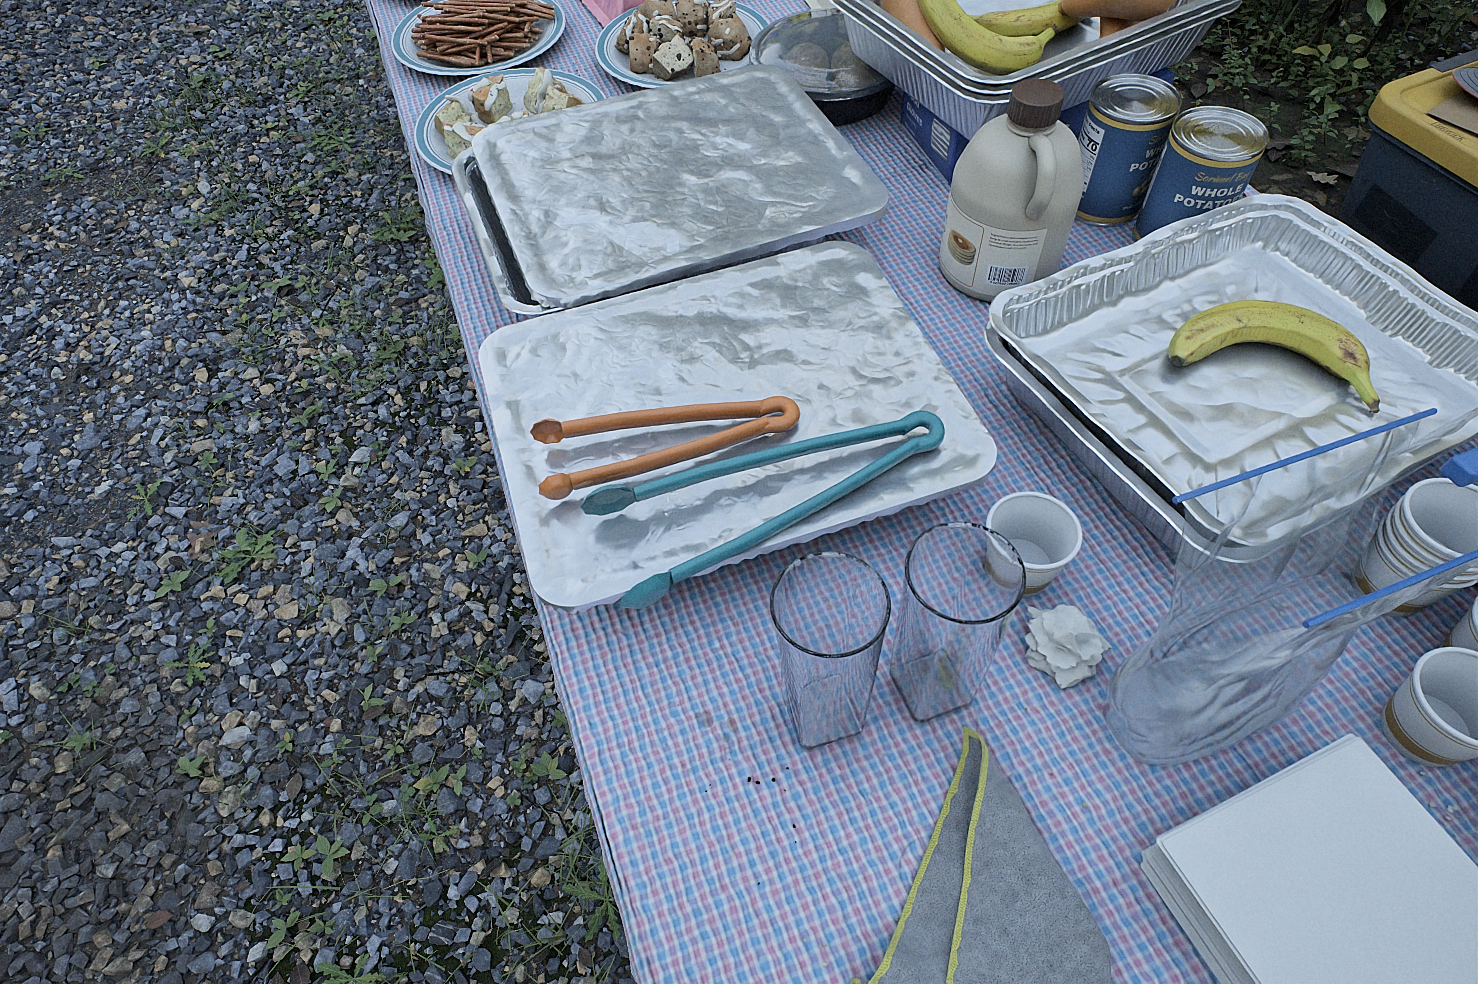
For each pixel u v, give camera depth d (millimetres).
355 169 2254
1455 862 476
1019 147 705
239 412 1787
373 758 1352
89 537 1624
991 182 718
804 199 796
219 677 1442
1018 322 698
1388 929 458
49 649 1486
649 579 542
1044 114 687
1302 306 734
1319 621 388
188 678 1427
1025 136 703
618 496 591
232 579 1554
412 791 1306
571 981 1161
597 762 569
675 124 868
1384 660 585
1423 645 591
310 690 1422
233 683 1434
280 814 1305
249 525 1595
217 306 1982
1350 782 502
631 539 590
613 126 869
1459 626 561
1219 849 484
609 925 1197
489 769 1330
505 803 1293
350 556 1566
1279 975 448
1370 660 586
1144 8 791
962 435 628
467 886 1228
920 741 568
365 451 1708
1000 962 480
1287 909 465
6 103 2537
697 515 599
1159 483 603
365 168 2268
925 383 660
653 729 581
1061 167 706
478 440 1715
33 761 1372
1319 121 2081
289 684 1430
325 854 1267
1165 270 746
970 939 489
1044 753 559
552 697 1391
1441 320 678
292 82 2532
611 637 621
